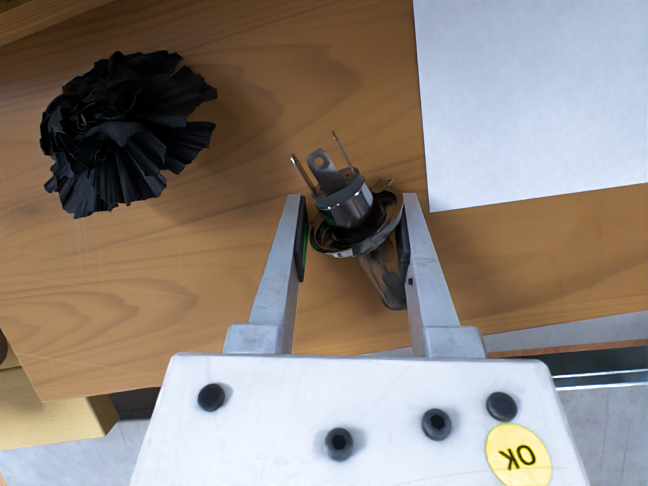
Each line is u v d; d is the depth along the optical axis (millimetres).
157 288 199
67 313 209
